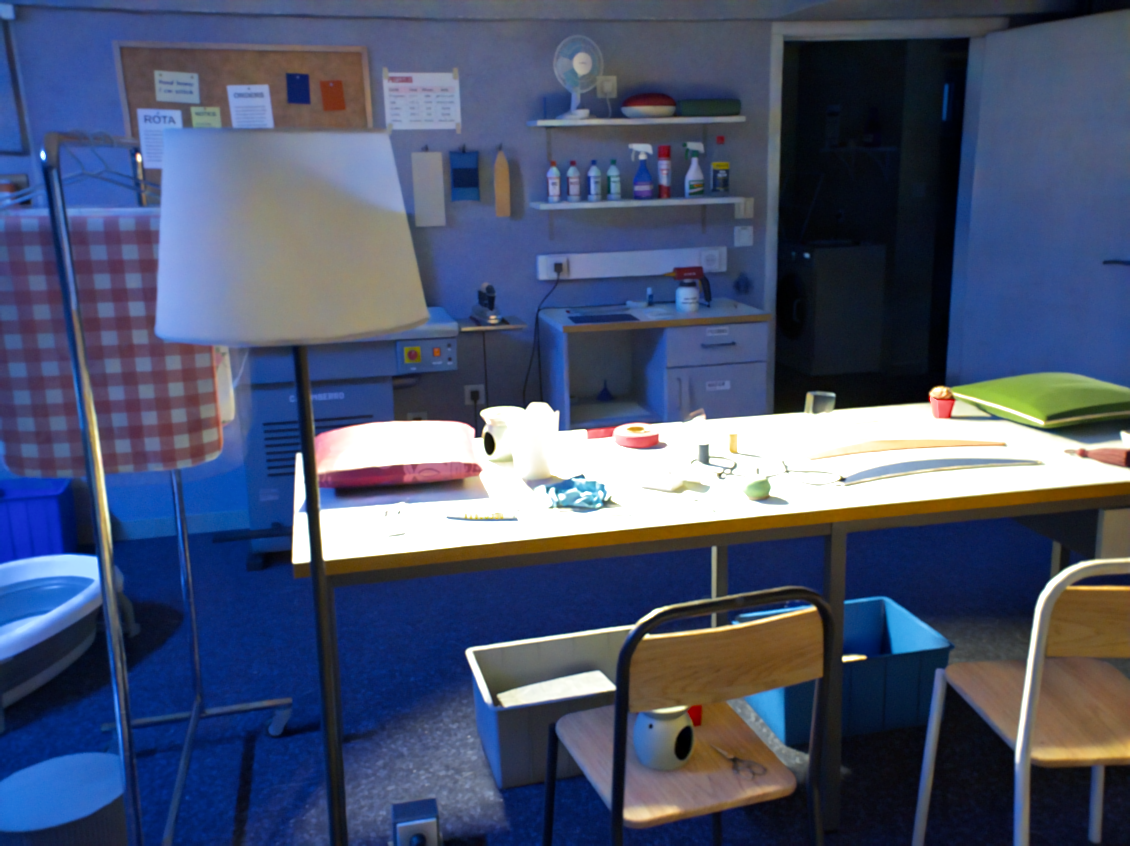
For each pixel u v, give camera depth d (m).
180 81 4.283
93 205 4.322
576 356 4.873
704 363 4.480
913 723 3.019
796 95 8.543
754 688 1.791
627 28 4.637
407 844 2.478
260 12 4.236
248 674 3.408
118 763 2.416
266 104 4.367
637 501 2.409
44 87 4.202
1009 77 4.900
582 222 4.772
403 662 3.453
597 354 4.894
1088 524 2.595
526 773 2.768
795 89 8.531
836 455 2.723
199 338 1.489
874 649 3.327
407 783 2.803
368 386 4.254
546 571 4.158
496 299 4.759
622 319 4.376
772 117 4.852
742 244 4.954
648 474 2.549
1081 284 4.663
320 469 2.462
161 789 2.822
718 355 4.486
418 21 4.443
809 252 7.318
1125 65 4.385
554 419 2.557
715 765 1.998
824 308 7.359
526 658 3.061
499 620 3.738
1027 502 2.454
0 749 3.047
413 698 3.227
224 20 4.285
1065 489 2.469
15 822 2.230
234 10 4.213
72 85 4.220
